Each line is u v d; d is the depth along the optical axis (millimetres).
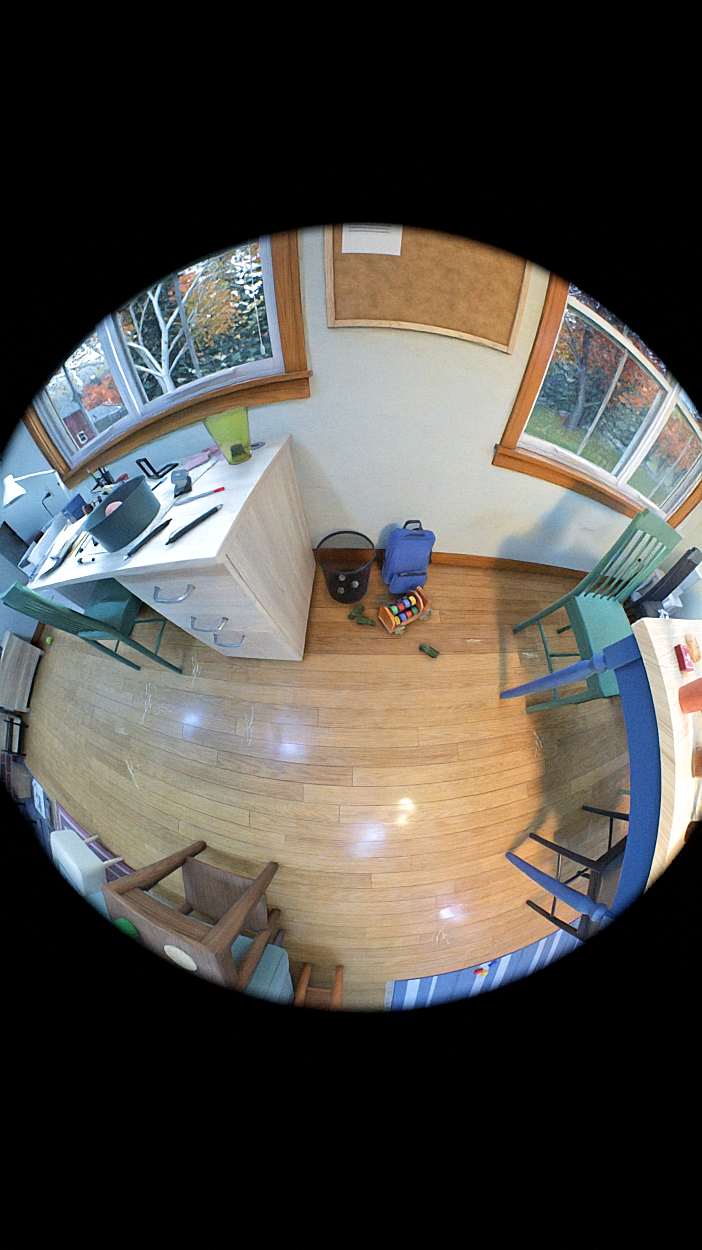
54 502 512
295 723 866
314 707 901
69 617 362
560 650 1012
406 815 689
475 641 1045
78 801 453
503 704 894
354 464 755
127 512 313
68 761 559
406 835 646
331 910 459
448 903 458
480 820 654
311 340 346
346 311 266
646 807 147
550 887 260
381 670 981
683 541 602
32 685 713
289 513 717
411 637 1055
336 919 432
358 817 688
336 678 962
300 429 617
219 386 444
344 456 723
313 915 438
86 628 513
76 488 529
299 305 235
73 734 660
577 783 661
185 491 435
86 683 841
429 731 854
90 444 403
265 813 675
